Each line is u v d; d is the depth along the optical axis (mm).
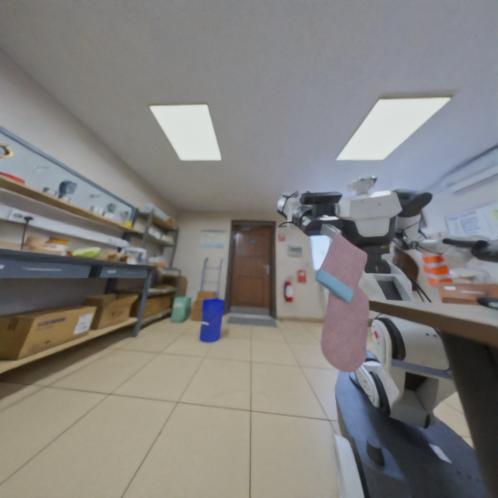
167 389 871
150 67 1014
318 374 1089
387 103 1132
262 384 955
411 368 464
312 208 431
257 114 1268
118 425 654
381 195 677
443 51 875
